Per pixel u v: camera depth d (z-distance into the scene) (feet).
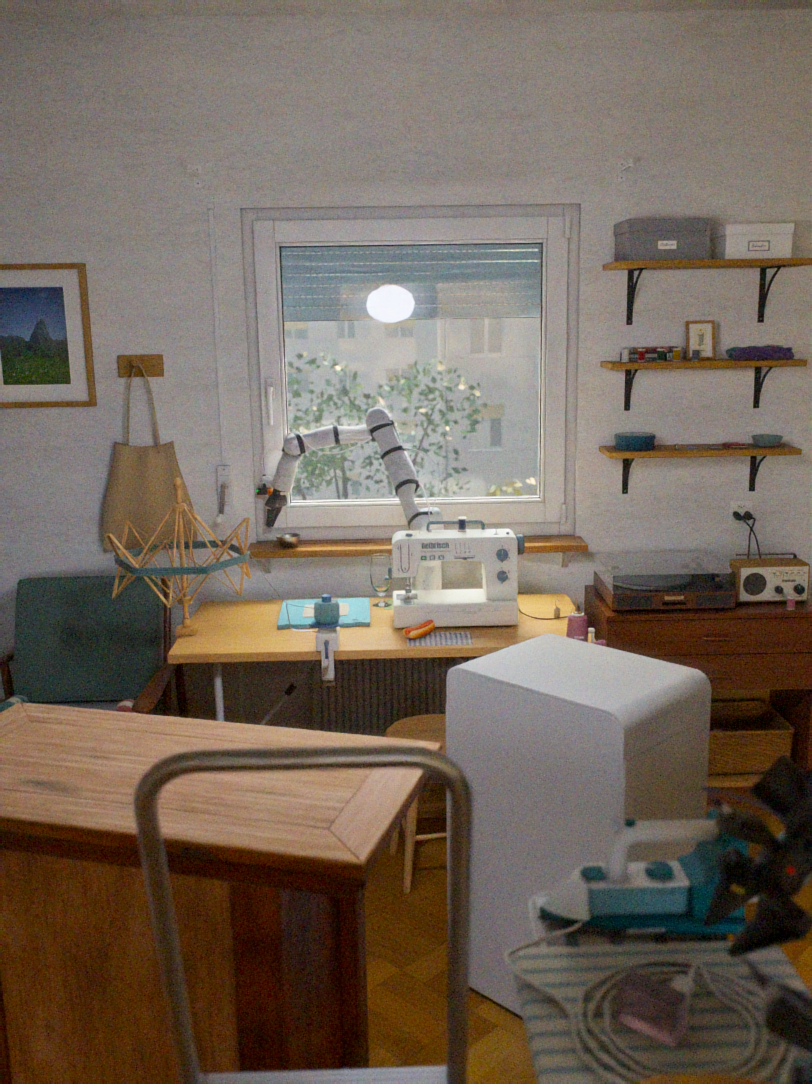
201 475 12.744
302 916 6.577
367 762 3.452
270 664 13.257
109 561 12.935
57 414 12.553
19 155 11.946
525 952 4.561
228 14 11.655
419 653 10.424
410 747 3.475
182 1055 4.095
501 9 11.625
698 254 11.651
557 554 13.052
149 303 12.313
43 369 12.373
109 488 12.544
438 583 11.737
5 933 6.495
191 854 5.822
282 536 12.745
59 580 12.367
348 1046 7.448
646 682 8.058
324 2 11.262
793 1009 2.967
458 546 10.965
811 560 13.146
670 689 7.961
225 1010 6.154
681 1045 3.973
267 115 11.920
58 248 12.163
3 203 12.048
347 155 12.028
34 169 11.980
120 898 6.198
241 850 5.721
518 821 8.284
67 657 12.202
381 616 11.546
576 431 12.791
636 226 11.535
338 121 11.951
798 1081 3.070
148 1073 6.409
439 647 10.438
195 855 5.816
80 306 12.235
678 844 8.201
